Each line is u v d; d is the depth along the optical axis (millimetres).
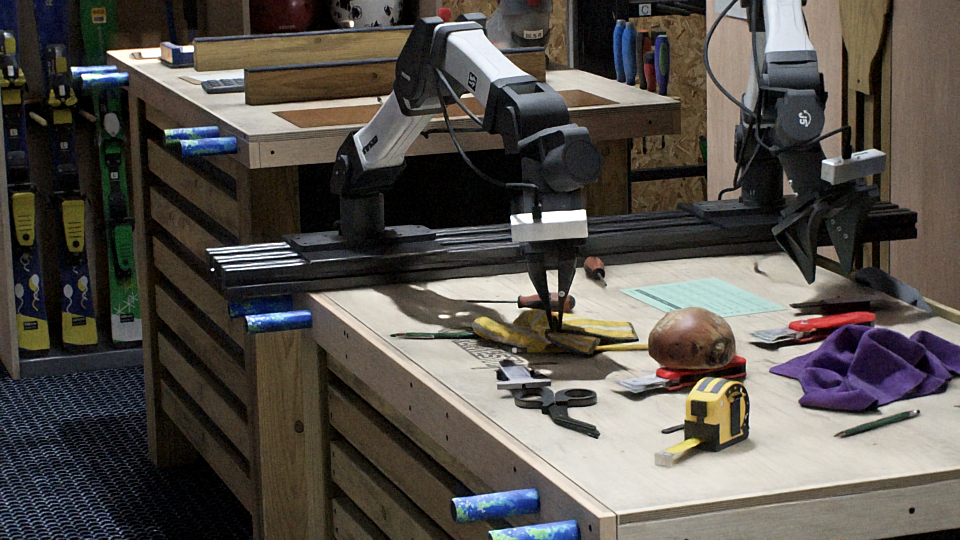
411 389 2892
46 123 6339
